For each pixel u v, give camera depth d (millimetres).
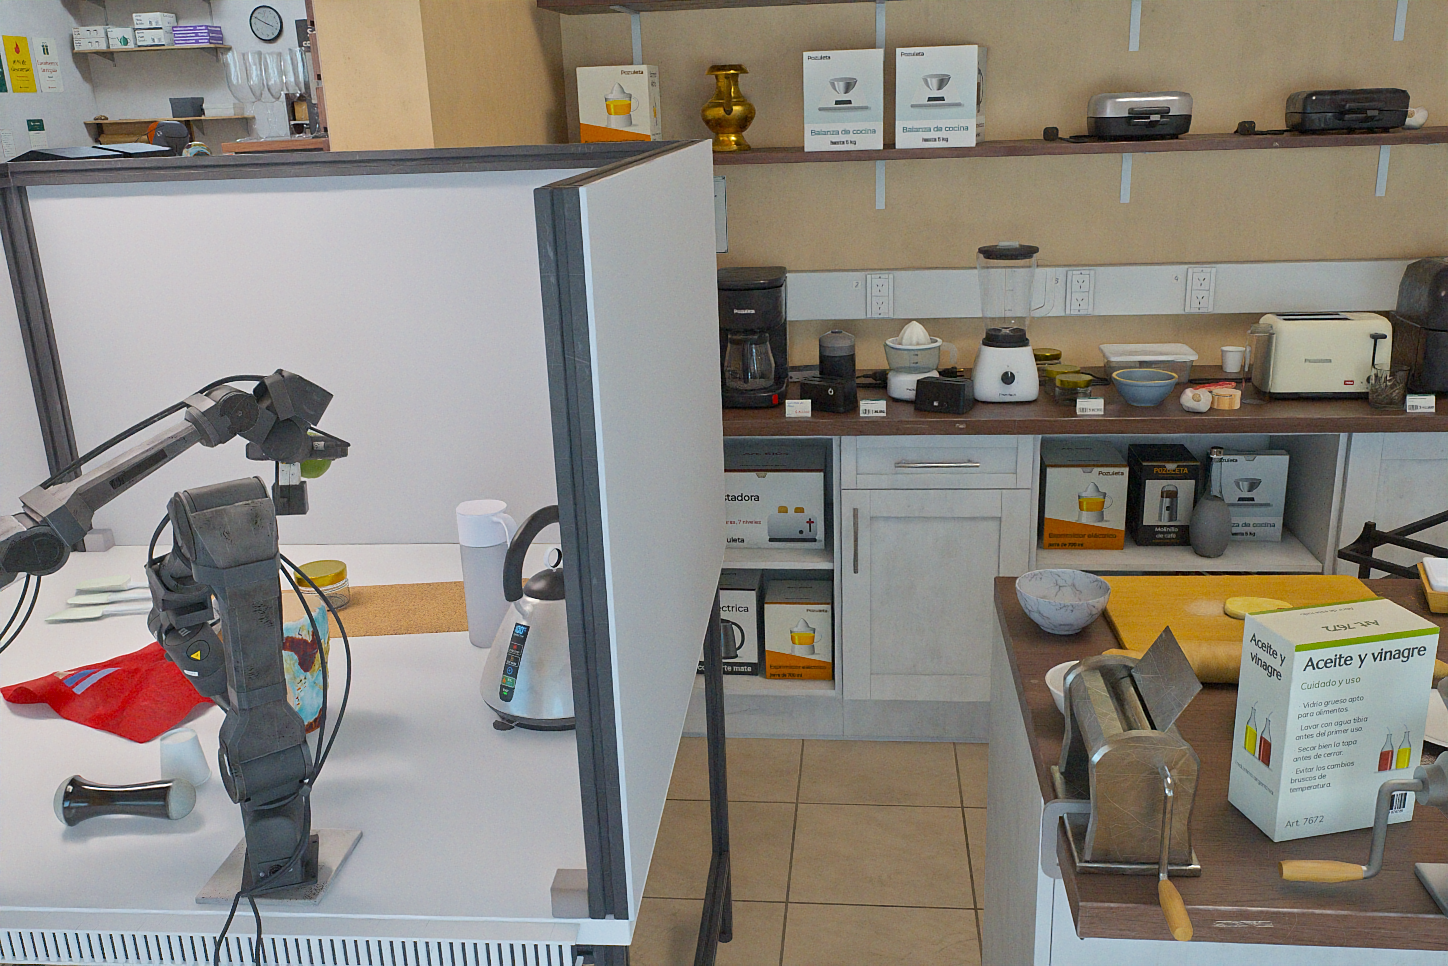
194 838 1465
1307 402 3019
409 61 2344
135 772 1617
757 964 2524
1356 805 1298
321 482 2403
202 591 1468
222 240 2276
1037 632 1806
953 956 2527
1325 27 3173
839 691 3297
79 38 10405
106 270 2311
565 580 1181
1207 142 2967
